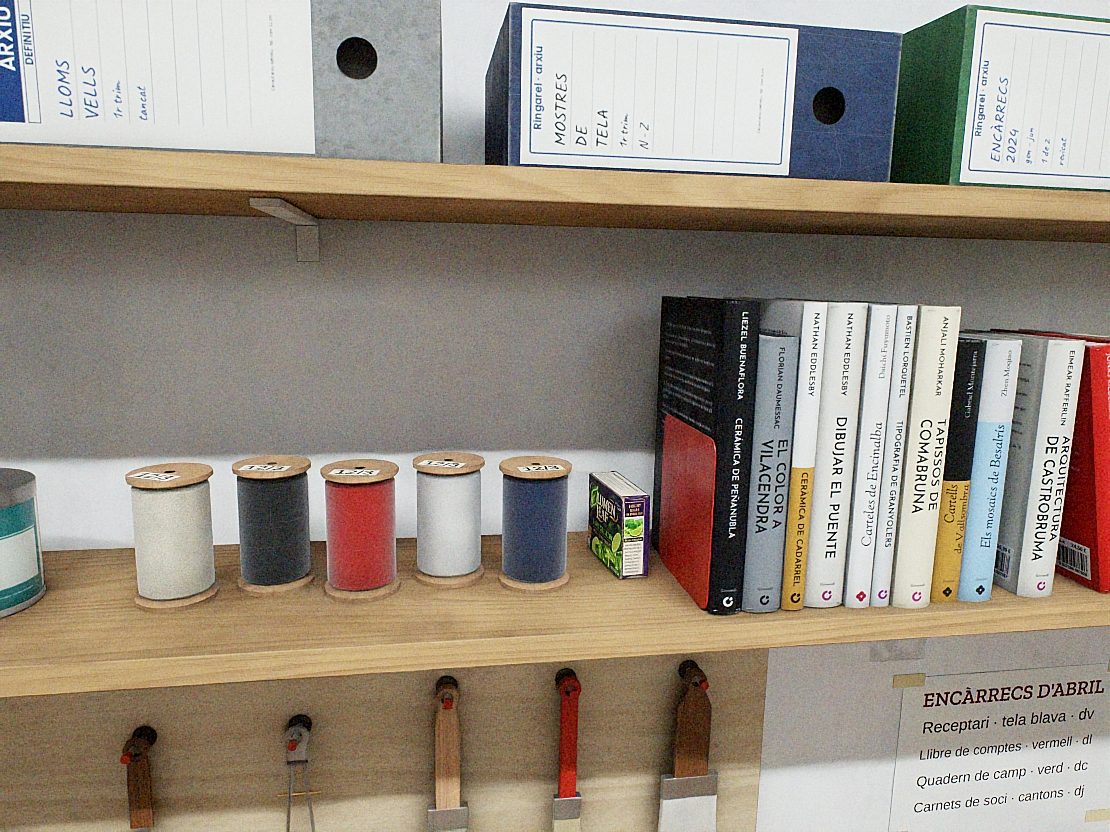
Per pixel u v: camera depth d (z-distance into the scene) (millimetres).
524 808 788
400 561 671
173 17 445
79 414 680
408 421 729
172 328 680
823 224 624
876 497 580
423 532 618
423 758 760
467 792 774
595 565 671
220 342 689
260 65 455
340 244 692
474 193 480
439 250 707
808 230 699
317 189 464
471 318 722
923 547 587
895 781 892
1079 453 623
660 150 504
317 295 696
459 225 706
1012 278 809
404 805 765
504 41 504
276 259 685
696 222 629
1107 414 599
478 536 632
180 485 552
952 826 917
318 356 705
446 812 745
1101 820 953
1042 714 911
